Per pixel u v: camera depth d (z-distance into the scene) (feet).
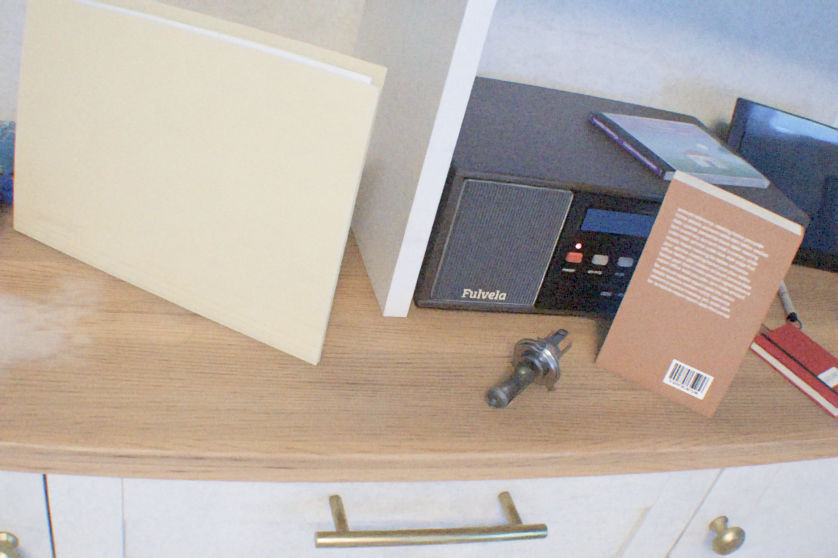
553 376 2.105
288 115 1.764
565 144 2.419
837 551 2.918
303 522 2.019
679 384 2.232
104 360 1.874
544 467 1.992
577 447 2.009
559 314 2.501
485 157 2.188
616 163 2.393
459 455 1.900
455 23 1.890
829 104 3.347
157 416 1.771
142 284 2.125
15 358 1.797
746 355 2.560
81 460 1.651
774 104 3.284
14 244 2.160
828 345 2.759
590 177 2.249
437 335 2.269
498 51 2.893
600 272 2.367
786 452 2.241
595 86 3.060
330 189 1.811
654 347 2.221
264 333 2.054
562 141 2.434
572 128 2.557
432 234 2.232
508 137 2.353
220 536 1.985
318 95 1.720
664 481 2.234
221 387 1.900
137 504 1.825
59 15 1.843
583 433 2.059
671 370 2.225
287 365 2.022
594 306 2.438
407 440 1.900
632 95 3.117
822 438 2.269
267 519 1.947
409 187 2.134
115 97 1.894
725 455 2.161
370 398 1.992
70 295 2.040
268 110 1.774
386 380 2.062
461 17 1.856
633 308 2.202
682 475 2.239
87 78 1.897
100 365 1.857
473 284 2.297
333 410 1.927
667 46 3.021
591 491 2.173
